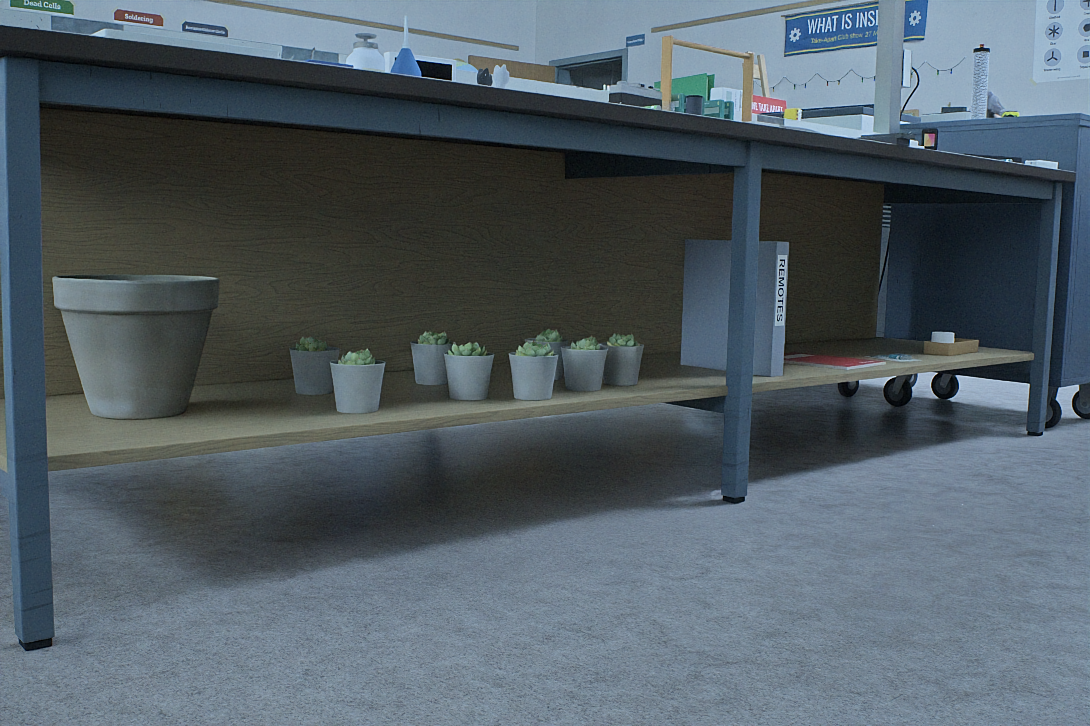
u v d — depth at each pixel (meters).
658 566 1.771
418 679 1.291
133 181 1.904
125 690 1.229
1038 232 3.176
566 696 1.253
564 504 2.174
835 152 2.326
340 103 1.547
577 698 1.249
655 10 8.808
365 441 2.787
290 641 1.400
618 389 2.110
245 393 1.936
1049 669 1.355
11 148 1.258
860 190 3.342
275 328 2.114
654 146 1.966
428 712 1.201
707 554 1.846
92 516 1.980
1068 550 1.906
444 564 1.754
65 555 1.736
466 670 1.323
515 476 2.420
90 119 1.844
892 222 3.549
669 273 2.821
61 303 1.593
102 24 1.802
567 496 2.243
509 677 1.305
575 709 1.219
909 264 3.510
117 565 1.694
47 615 1.340
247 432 1.558
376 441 2.791
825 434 3.054
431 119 1.650
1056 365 3.157
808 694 1.271
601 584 1.671
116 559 1.725
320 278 2.167
